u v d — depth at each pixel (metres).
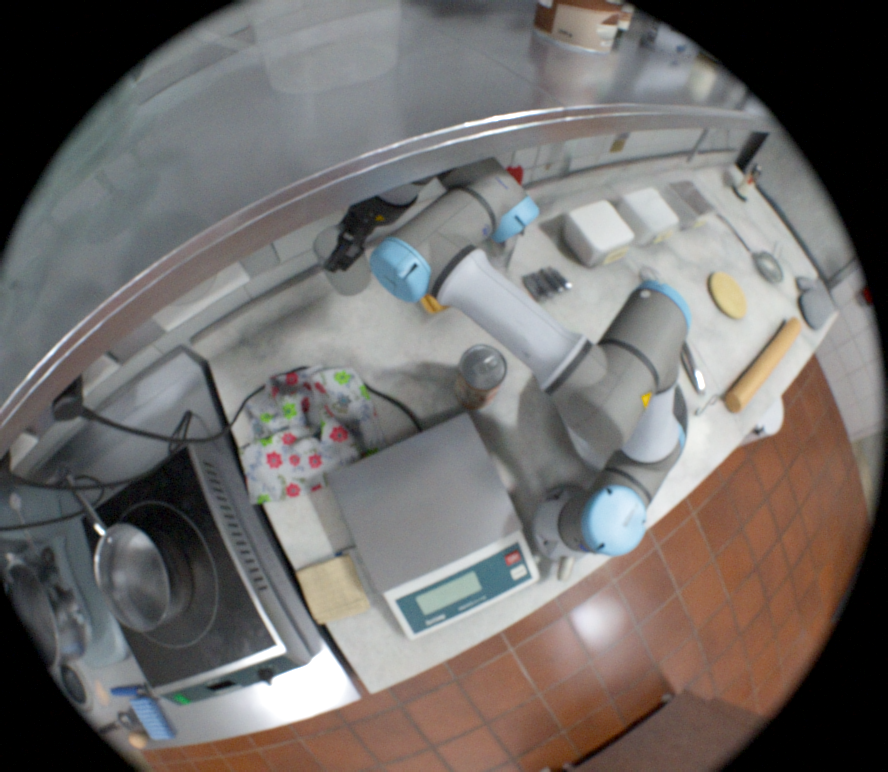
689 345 0.772
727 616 1.424
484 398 0.667
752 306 0.812
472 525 0.606
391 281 0.364
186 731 0.543
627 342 0.338
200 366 0.742
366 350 0.752
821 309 0.800
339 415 0.718
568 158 0.693
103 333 0.196
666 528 1.545
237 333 0.725
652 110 0.247
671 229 0.736
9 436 0.183
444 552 0.595
